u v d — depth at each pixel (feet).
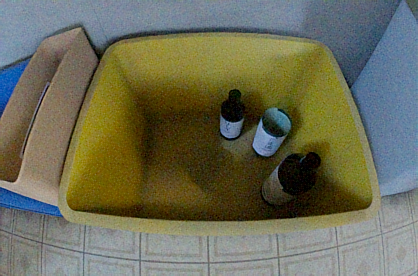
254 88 1.429
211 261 1.284
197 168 1.550
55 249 1.274
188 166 1.558
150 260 1.285
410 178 0.757
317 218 0.651
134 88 1.383
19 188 0.621
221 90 1.457
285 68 1.241
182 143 1.638
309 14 1.039
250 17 1.100
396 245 1.214
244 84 1.396
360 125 0.807
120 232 1.364
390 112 0.883
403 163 0.792
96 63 1.074
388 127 0.911
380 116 0.977
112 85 1.089
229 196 1.458
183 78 1.348
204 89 1.449
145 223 0.659
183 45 1.104
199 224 0.658
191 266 1.271
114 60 1.087
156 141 1.650
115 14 1.008
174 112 1.695
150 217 1.399
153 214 1.408
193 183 1.502
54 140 0.744
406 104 0.747
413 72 0.659
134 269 1.253
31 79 0.831
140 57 1.167
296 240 1.322
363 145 0.765
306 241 1.314
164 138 1.660
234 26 1.166
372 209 0.648
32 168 0.598
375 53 0.931
